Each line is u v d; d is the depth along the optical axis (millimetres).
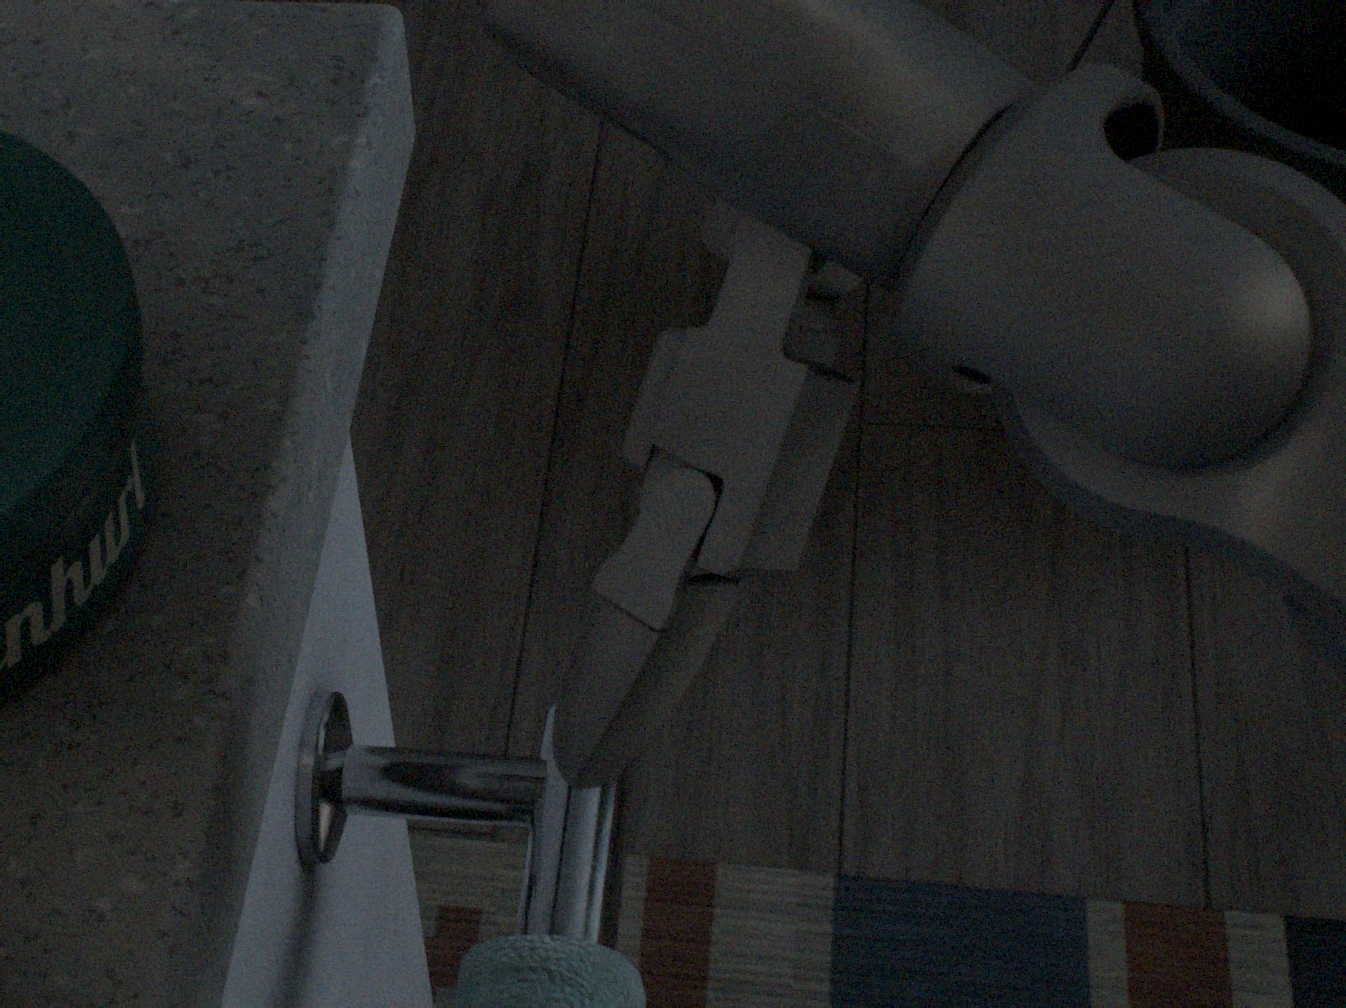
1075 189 389
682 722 1572
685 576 432
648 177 1898
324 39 571
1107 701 1553
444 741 1580
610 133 1934
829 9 401
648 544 432
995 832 1500
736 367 427
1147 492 388
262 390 502
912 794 1522
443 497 1711
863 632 1604
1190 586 1604
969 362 398
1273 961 1425
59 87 569
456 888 1504
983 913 1460
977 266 393
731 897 1482
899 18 405
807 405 427
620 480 1706
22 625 446
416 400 1772
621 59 409
